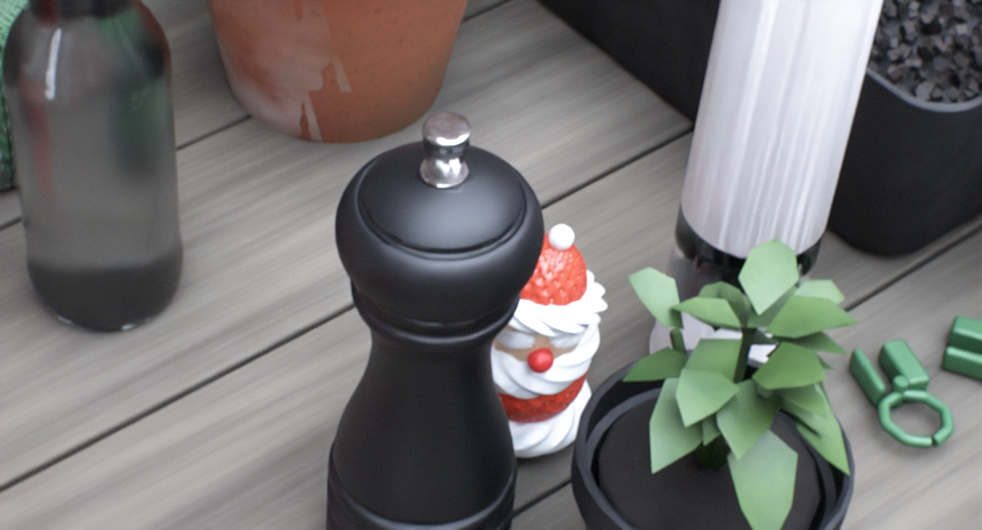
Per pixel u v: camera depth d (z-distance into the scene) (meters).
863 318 0.734
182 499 0.653
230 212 0.751
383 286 0.527
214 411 0.681
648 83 0.817
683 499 0.580
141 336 0.703
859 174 0.728
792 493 0.539
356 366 0.700
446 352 0.548
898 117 0.693
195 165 0.769
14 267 0.723
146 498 0.653
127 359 0.695
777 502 0.539
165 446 0.669
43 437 0.668
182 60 0.814
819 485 0.601
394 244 0.525
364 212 0.532
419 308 0.528
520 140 0.792
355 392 0.601
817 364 0.525
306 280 0.729
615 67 0.829
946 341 0.728
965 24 0.842
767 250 0.562
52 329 0.703
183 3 0.841
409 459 0.584
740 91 0.603
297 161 0.774
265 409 0.683
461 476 0.589
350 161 0.776
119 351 0.698
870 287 0.746
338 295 0.724
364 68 0.748
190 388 0.689
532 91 0.814
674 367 0.559
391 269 0.524
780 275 0.558
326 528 0.639
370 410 0.585
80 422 0.673
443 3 0.742
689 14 0.765
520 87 0.816
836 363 0.717
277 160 0.774
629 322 0.725
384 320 0.546
